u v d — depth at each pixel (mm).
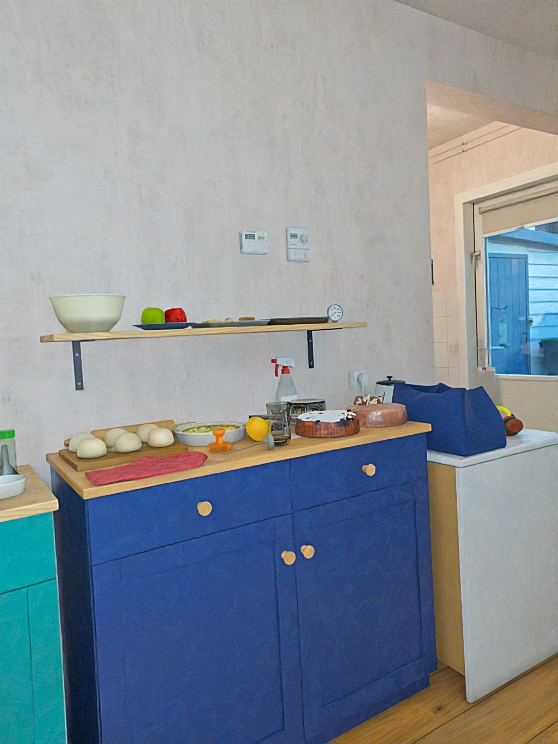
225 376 1923
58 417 1631
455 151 4000
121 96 1714
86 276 1665
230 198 1921
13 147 1556
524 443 1897
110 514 1227
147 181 1761
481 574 1775
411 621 1753
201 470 1328
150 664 1293
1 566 1144
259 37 1971
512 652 1865
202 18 1854
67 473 1340
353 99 2206
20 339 1572
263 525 1442
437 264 4217
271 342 2022
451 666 1811
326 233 2148
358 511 1617
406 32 2351
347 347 2217
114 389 1717
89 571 1226
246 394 1970
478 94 2612
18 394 1572
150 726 1297
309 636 1529
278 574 1470
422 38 2402
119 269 1718
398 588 1720
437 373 4295
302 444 1531
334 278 2174
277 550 1466
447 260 4132
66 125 1629
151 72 1763
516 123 3017
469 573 1744
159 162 1781
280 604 1475
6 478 1297
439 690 1823
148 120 1760
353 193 2217
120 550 1240
